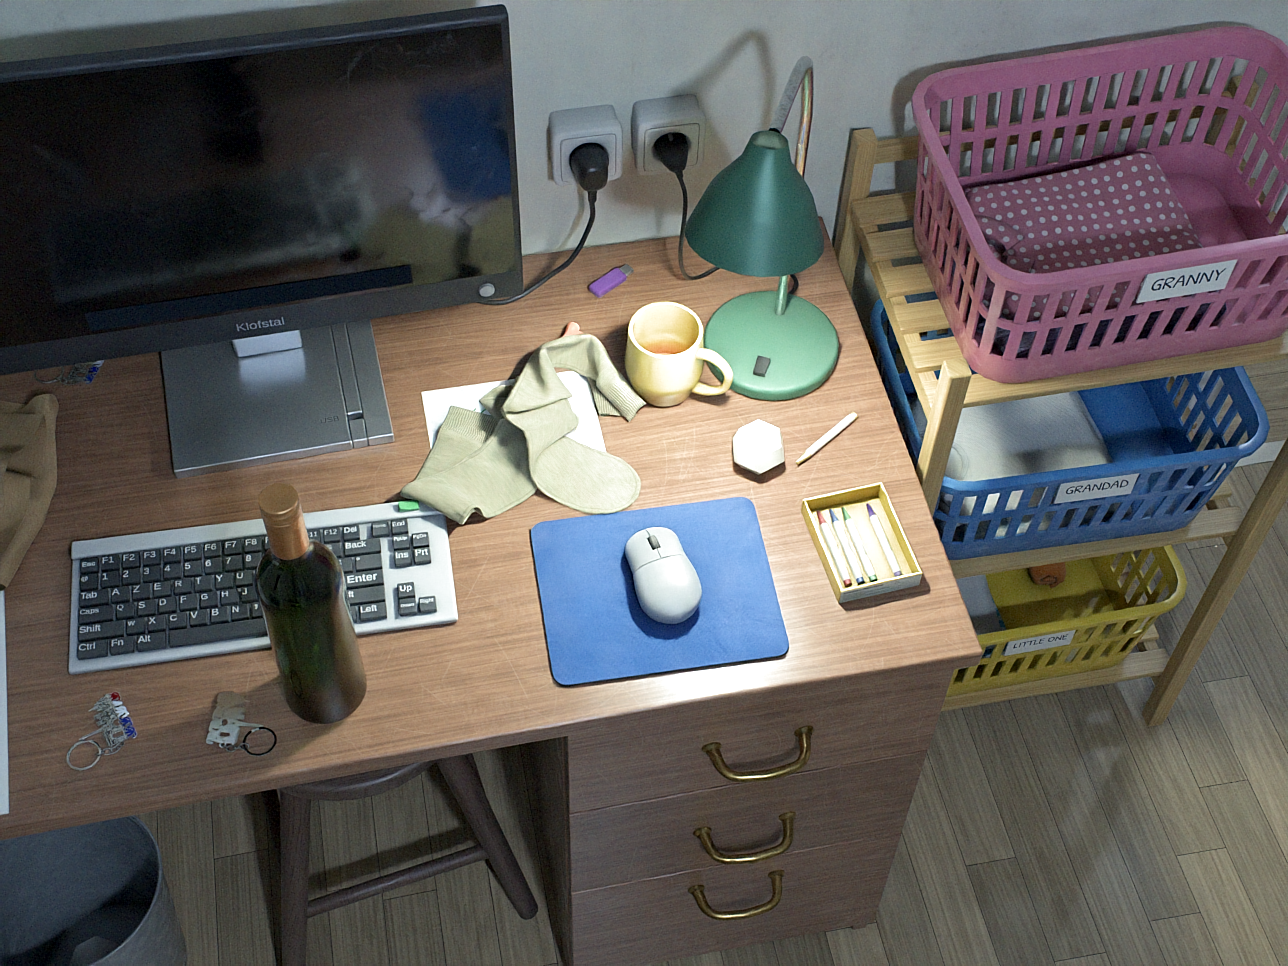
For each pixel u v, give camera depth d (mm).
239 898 2288
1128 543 2109
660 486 1776
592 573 1706
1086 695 2500
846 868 2063
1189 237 1838
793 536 1743
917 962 2261
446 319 1902
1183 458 1954
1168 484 2157
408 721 1609
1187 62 1968
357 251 1702
